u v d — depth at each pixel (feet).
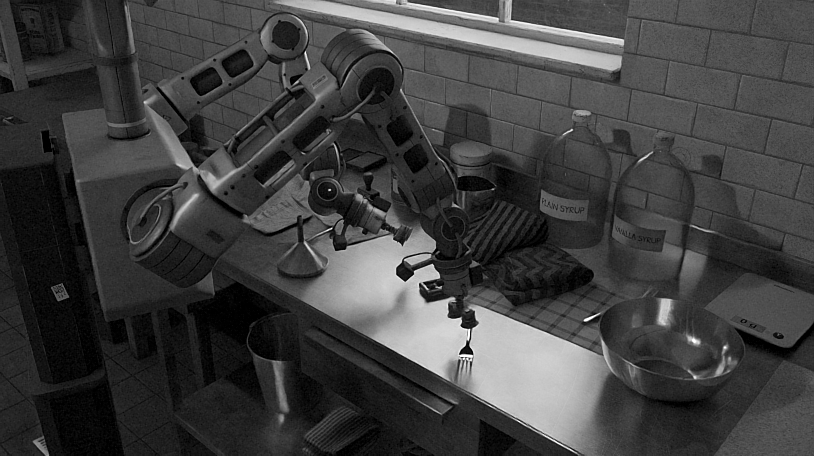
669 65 5.289
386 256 5.504
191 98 4.795
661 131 5.491
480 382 4.222
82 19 10.853
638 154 5.675
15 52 9.809
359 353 4.729
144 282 3.837
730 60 4.995
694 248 5.571
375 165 7.010
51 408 4.081
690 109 5.289
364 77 3.309
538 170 6.344
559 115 6.025
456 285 4.254
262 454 6.889
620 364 3.952
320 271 5.276
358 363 4.638
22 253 3.723
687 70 5.210
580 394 4.133
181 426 7.349
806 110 4.788
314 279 5.210
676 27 5.162
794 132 4.878
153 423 8.207
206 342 8.004
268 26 4.869
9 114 9.015
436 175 3.941
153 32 9.688
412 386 4.444
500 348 4.506
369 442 6.878
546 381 4.231
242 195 3.392
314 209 5.110
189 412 7.393
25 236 3.696
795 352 4.481
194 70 4.787
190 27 9.088
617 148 5.776
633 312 4.438
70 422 4.165
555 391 4.155
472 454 4.342
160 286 3.884
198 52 9.153
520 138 6.358
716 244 5.444
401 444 6.949
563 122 6.022
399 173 3.955
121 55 3.763
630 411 4.010
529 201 6.357
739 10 4.854
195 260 3.423
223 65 4.869
